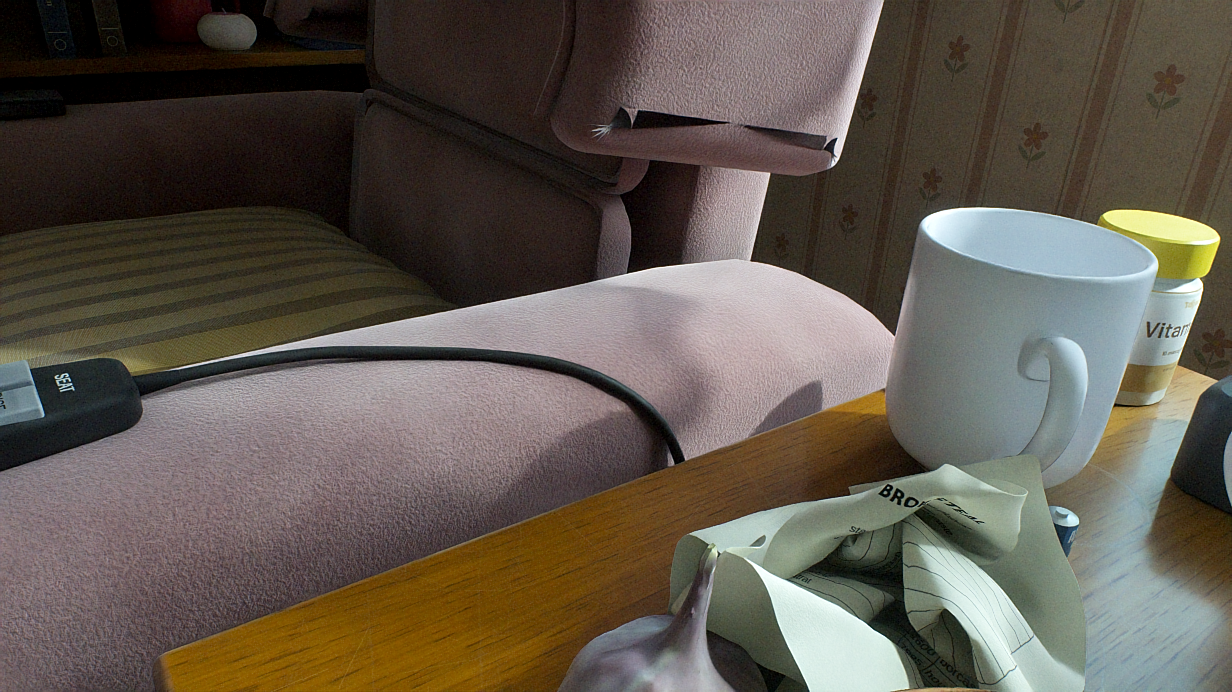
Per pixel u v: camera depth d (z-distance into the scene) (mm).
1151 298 400
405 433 356
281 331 568
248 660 256
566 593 288
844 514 243
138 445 324
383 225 834
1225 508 345
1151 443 393
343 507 334
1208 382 453
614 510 330
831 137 510
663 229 605
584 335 428
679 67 449
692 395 426
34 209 796
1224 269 921
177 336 538
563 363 400
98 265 604
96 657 291
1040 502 266
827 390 481
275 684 248
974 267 301
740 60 463
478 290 677
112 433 328
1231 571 314
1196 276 398
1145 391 420
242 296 586
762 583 215
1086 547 322
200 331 546
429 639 267
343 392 366
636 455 409
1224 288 925
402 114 832
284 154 905
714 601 225
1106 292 290
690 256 605
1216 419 341
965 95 1123
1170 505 350
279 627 268
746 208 613
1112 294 291
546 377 397
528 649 265
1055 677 238
